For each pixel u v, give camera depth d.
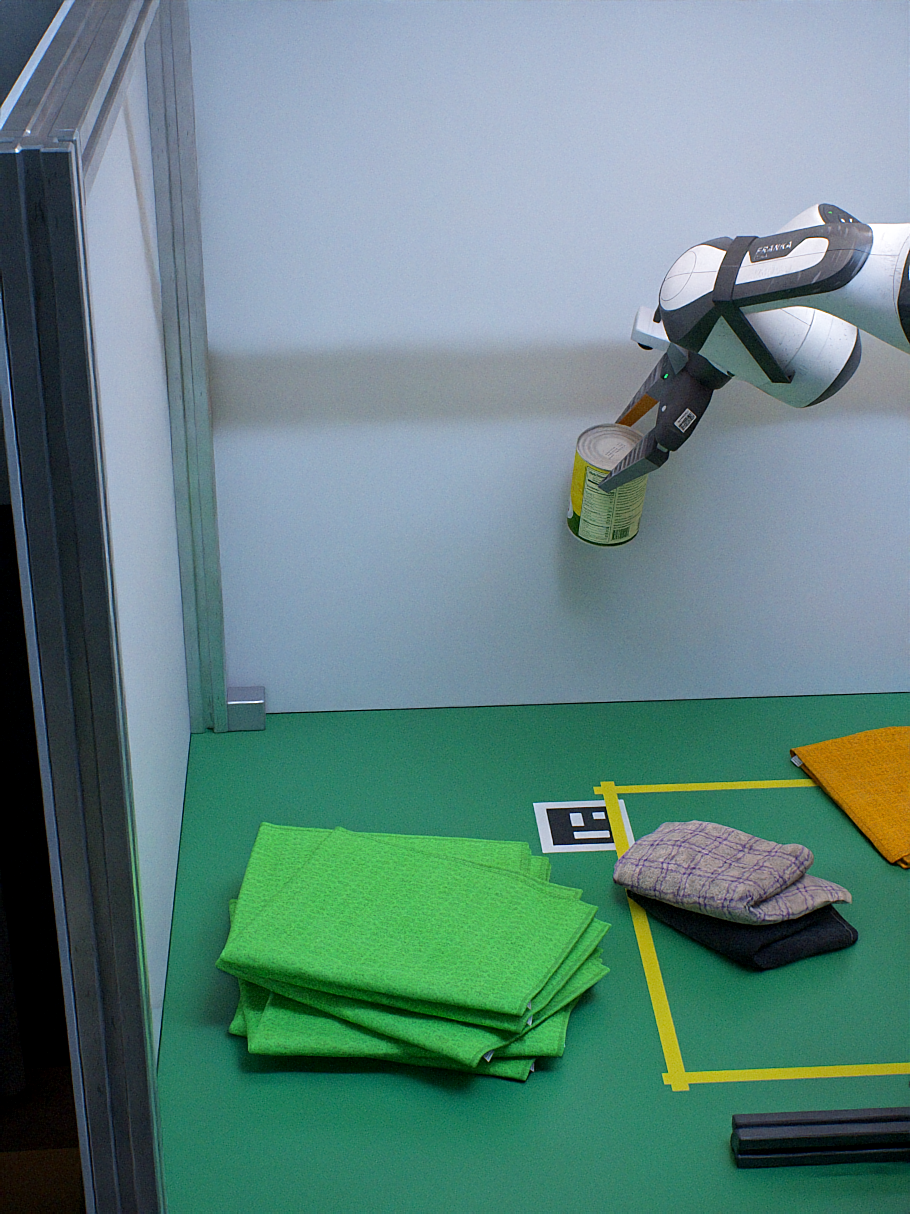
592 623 2.220
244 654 2.210
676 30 1.947
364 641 2.212
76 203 1.000
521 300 2.055
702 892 1.830
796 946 1.828
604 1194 1.567
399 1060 1.701
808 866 1.856
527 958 1.715
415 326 2.060
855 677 2.271
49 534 1.072
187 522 2.094
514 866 1.854
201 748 2.175
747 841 1.885
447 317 2.058
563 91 1.966
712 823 1.918
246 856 1.988
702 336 1.746
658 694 2.264
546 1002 1.699
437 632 2.213
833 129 1.999
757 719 2.229
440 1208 1.554
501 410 2.105
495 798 2.083
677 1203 1.558
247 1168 1.594
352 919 1.754
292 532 2.150
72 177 0.991
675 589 2.208
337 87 1.951
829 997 1.786
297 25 1.923
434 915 1.761
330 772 2.130
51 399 1.049
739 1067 1.702
